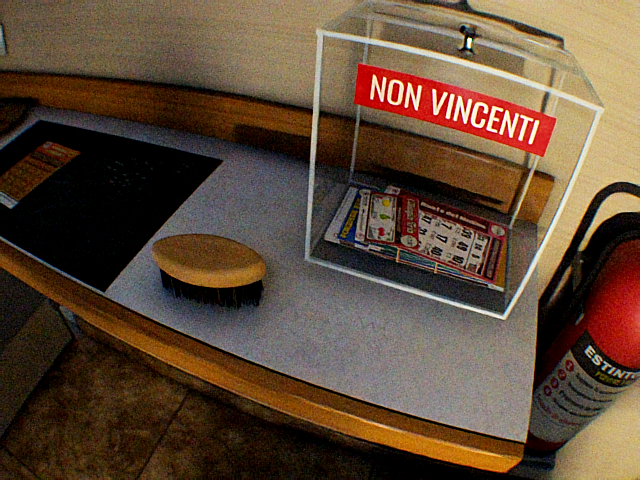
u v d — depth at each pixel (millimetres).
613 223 490
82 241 458
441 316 413
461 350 384
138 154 592
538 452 588
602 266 422
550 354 538
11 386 1087
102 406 1233
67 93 677
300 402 346
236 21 512
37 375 1214
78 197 516
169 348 374
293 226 497
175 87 603
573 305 470
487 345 389
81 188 530
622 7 323
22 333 1122
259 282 414
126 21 560
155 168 567
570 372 482
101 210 499
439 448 324
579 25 362
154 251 387
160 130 644
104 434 1160
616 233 394
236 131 607
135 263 441
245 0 488
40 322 1202
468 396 348
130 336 396
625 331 392
